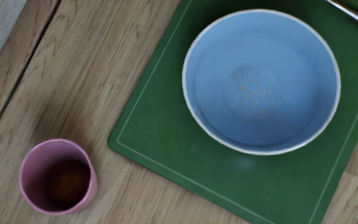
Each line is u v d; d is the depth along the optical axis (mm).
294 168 593
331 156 592
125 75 647
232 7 647
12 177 631
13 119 649
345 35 624
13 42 674
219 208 596
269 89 612
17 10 678
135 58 651
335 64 556
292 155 596
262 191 590
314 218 578
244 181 595
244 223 590
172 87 630
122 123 626
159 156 612
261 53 614
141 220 602
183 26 648
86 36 665
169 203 604
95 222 607
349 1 633
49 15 680
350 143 593
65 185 616
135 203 608
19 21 681
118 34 661
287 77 607
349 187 588
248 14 583
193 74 593
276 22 586
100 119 637
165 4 664
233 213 590
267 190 590
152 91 632
